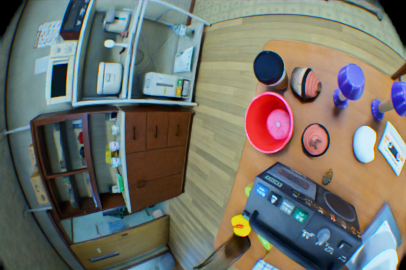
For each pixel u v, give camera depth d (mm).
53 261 804
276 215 206
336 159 206
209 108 1432
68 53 545
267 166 349
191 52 1273
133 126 1152
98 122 1242
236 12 965
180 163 1697
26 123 582
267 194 219
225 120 1295
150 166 1421
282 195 197
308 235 158
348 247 95
